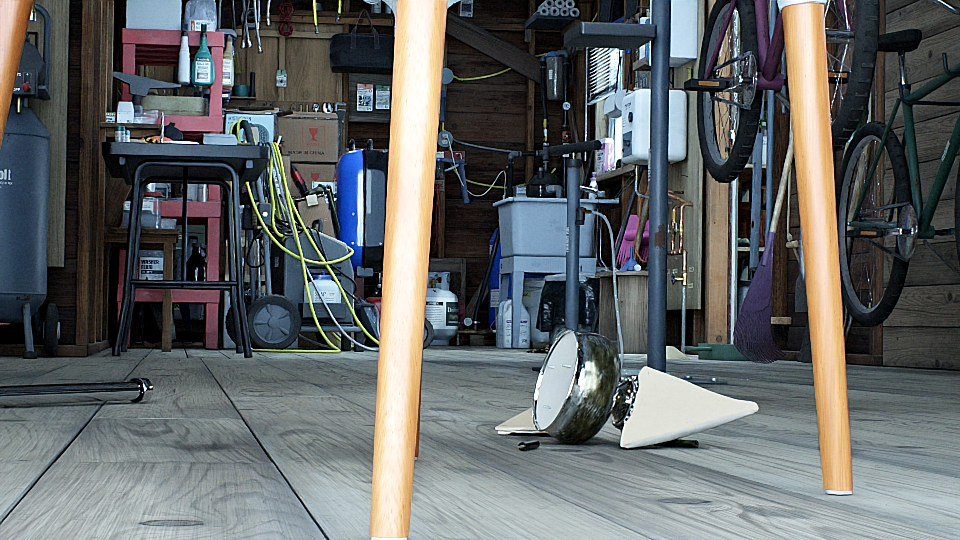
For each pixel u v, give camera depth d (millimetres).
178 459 1776
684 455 1939
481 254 13101
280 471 1685
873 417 2848
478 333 12501
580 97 12724
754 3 4946
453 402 3188
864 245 7620
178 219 9470
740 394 3793
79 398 2856
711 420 2066
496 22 13062
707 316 9503
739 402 2099
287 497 1395
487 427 2419
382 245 9585
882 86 7195
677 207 9896
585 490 1501
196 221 9665
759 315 7408
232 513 1272
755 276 7574
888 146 6233
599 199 11309
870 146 7402
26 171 6288
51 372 4669
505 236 11526
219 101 9136
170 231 8145
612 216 12040
